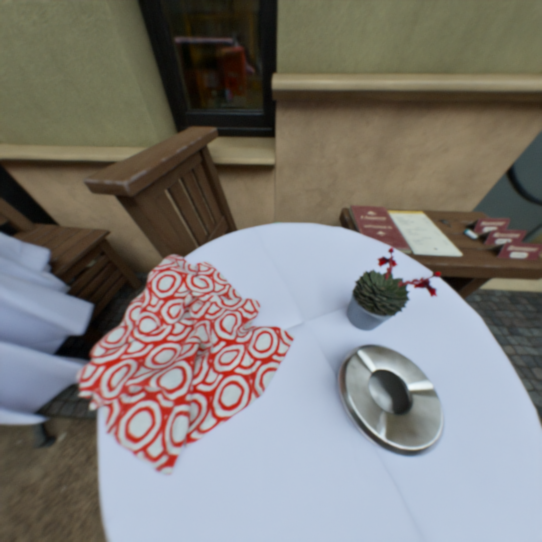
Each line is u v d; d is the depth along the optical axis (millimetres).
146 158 463
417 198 884
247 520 184
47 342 691
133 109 728
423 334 312
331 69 618
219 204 839
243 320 293
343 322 327
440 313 338
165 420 230
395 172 809
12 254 679
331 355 290
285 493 196
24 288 573
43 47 623
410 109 658
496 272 632
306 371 275
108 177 384
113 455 213
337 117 687
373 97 626
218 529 180
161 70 777
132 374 240
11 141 838
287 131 727
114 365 254
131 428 226
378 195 885
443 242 692
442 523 182
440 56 584
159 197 526
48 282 711
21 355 527
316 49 589
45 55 636
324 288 377
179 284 318
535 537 175
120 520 182
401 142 730
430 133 704
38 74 672
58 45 617
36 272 676
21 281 575
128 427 227
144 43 698
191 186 658
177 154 508
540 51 570
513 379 262
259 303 319
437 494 195
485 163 763
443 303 350
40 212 1248
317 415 240
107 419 233
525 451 213
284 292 371
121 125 768
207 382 254
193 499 193
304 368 277
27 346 642
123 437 221
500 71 599
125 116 745
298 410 243
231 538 176
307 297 362
